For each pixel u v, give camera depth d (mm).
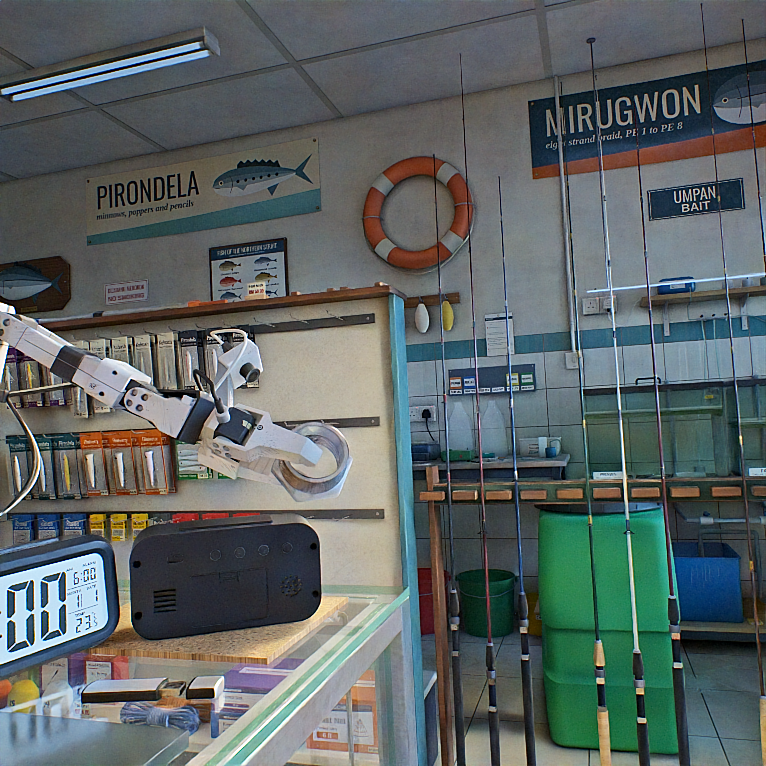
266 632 476
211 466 610
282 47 3272
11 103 3523
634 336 3523
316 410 2018
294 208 4120
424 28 3180
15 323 577
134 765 287
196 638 470
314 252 4074
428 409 3784
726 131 3428
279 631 477
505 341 3707
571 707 2142
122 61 3210
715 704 2421
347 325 1998
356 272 3990
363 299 1989
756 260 3370
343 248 4020
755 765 2000
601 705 1756
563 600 2160
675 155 3496
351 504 1975
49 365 577
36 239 4693
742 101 3412
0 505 2351
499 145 3771
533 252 3693
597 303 3552
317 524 2003
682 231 3476
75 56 3269
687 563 3001
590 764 2052
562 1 3024
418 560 3812
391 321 1929
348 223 4017
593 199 3611
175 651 445
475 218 3794
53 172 4673
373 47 3312
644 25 3246
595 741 2126
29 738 317
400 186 3931
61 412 2290
